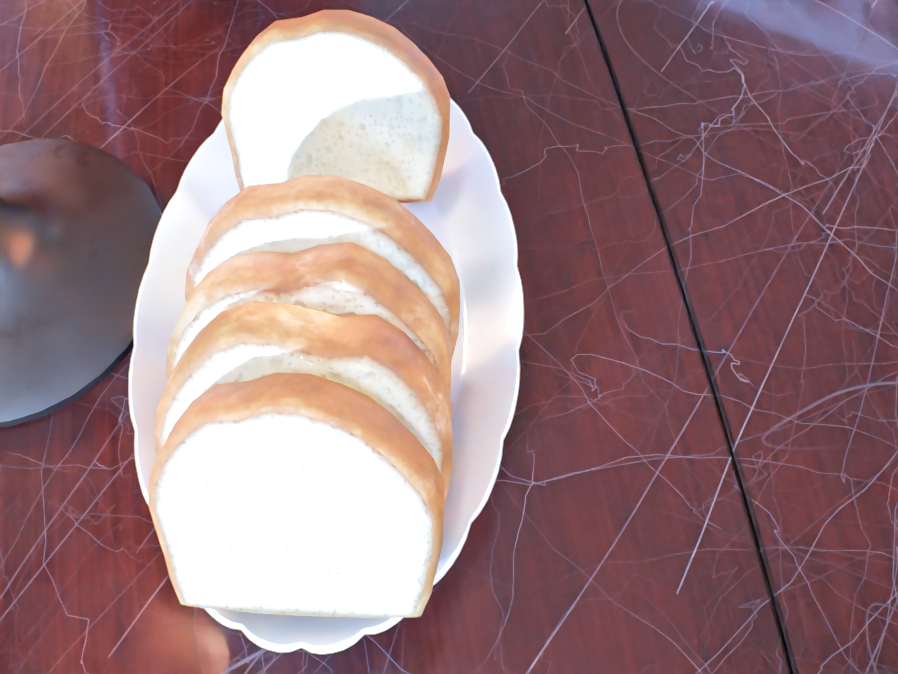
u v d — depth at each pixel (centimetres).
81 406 39.7
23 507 37.5
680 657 35.3
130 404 36.7
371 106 39.7
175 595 36.1
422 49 49.1
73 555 36.7
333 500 30.3
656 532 37.6
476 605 36.2
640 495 38.3
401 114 39.8
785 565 37.0
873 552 37.2
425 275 35.3
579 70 48.6
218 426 29.4
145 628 35.4
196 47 49.2
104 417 39.5
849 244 44.0
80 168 44.0
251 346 31.0
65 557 36.6
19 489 37.9
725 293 42.7
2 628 35.1
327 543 30.8
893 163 46.4
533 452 39.1
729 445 39.5
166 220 40.7
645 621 35.9
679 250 43.7
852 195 45.4
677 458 39.0
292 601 31.6
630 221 44.3
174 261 40.5
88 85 48.0
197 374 31.5
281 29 38.7
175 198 41.2
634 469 38.8
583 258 43.4
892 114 47.9
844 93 48.5
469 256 41.8
